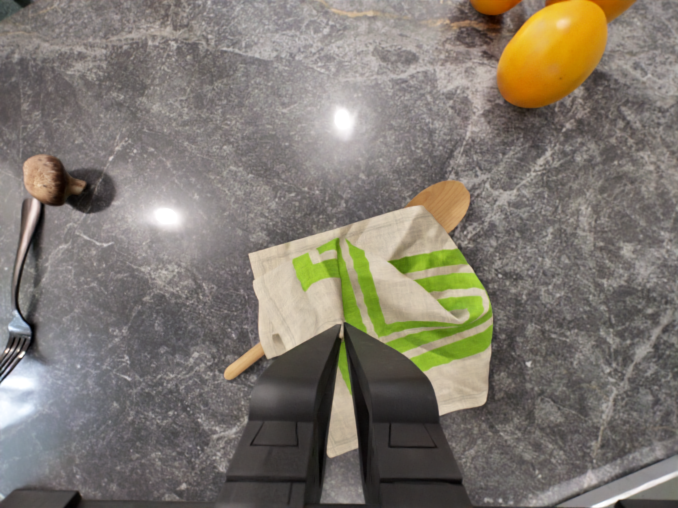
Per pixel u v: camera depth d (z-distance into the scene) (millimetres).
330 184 217
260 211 220
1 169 234
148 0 228
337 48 218
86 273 229
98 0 231
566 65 156
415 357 210
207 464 221
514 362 207
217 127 223
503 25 210
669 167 202
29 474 230
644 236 202
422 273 205
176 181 225
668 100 202
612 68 205
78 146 230
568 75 160
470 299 191
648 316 202
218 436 220
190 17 226
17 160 234
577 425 204
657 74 203
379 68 216
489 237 209
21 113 234
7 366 220
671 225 201
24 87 234
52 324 230
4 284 233
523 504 205
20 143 234
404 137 214
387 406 60
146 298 225
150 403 224
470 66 211
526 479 206
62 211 231
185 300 223
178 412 223
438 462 51
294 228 218
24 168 197
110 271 227
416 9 215
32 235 228
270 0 222
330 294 147
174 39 226
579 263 205
